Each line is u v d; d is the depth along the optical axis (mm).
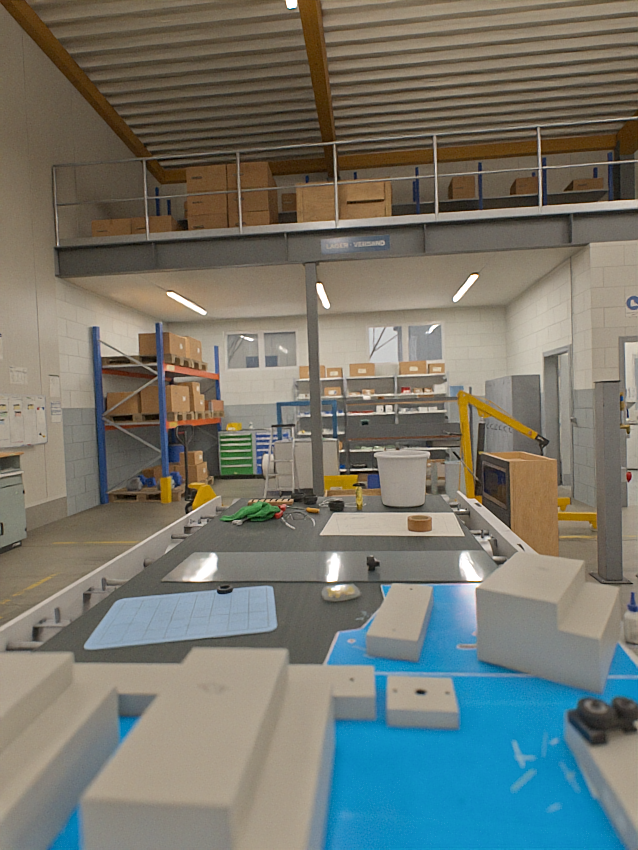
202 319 10062
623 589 3478
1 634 1230
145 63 7200
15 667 739
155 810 475
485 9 6326
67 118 6982
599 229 6063
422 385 9855
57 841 604
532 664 932
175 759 531
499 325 9684
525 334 8504
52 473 6398
